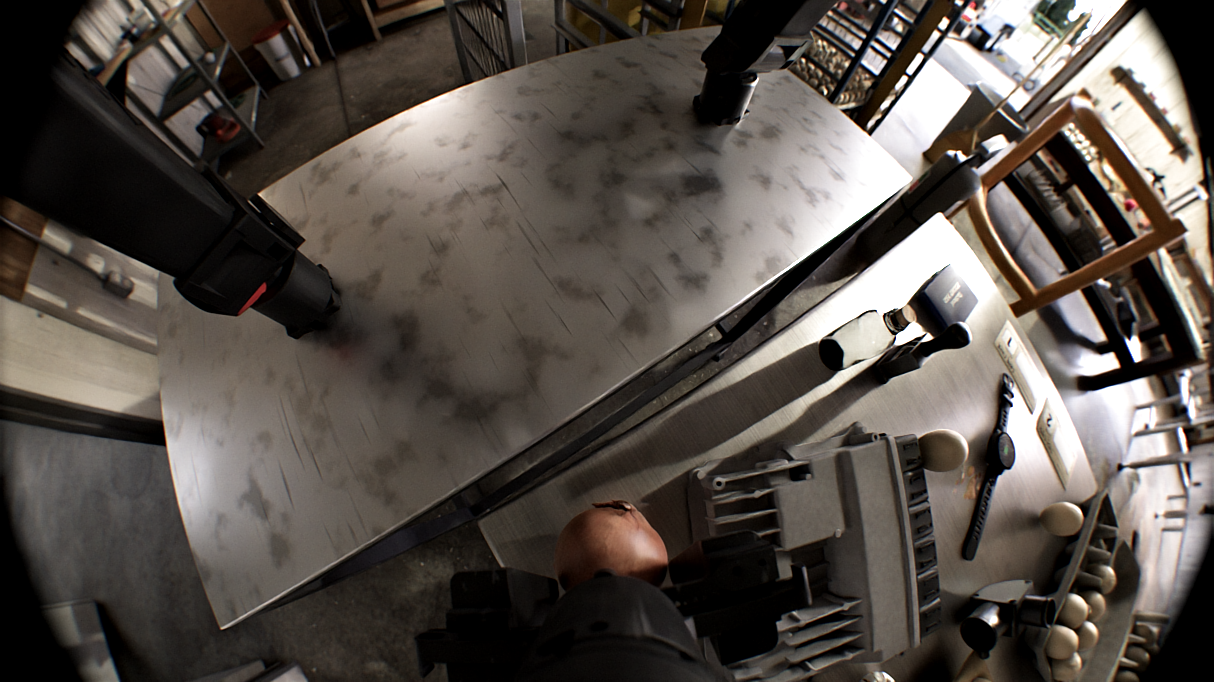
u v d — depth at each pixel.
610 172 0.331
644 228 0.309
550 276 0.286
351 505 0.212
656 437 0.275
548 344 0.266
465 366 0.255
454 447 0.234
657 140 0.353
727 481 0.246
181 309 0.246
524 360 0.260
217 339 0.241
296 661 0.729
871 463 0.238
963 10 0.747
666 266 0.297
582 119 0.357
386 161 0.321
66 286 0.458
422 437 0.234
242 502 0.199
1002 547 0.251
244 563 0.182
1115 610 0.184
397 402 0.241
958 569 0.244
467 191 0.311
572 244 0.298
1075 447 0.299
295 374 0.239
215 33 1.296
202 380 0.226
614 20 0.708
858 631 0.199
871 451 0.241
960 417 0.301
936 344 0.249
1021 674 0.193
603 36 1.052
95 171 0.056
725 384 0.294
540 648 0.070
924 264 0.369
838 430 0.287
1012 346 0.342
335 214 0.295
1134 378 1.064
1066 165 1.118
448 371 0.252
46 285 0.386
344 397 0.238
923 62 1.017
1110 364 1.479
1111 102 1.326
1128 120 1.252
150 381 0.725
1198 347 0.645
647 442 0.273
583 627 0.072
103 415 0.505
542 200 0.312
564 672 0.051
